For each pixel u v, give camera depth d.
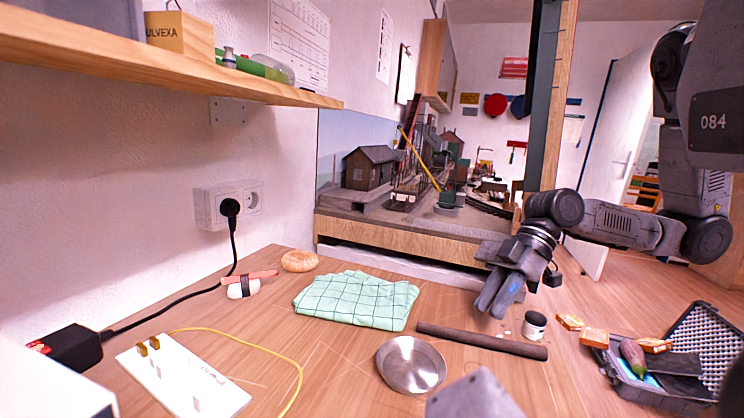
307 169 0.914
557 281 0.509
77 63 0.272
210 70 0.313
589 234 0.503
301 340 0.446
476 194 1.503
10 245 0.329
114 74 0.336
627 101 2.511
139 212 0.458
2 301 0.330
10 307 0.337
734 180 2.731
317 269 0.672
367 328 0.487
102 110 0.391
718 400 0.079
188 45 0.323
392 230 0.909
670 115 0.505
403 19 1.599
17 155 0.323
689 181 0.508
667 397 1.289
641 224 0.519
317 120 0.922
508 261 0.489
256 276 0.547
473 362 0.432
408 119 1.791
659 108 0.529
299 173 0.875
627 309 2.151
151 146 0.459
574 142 3.211
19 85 0.316
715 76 0.364
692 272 2.968
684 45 0.437
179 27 0.314
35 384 0.179
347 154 1.173
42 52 0.228
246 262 0.675
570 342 1.729
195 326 0.455
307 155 0.900
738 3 0.346
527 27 3.118
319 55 0.868
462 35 3.337
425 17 2.086
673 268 3.031
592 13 2.757
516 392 0.386
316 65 0.862
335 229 0.977
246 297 0.542
